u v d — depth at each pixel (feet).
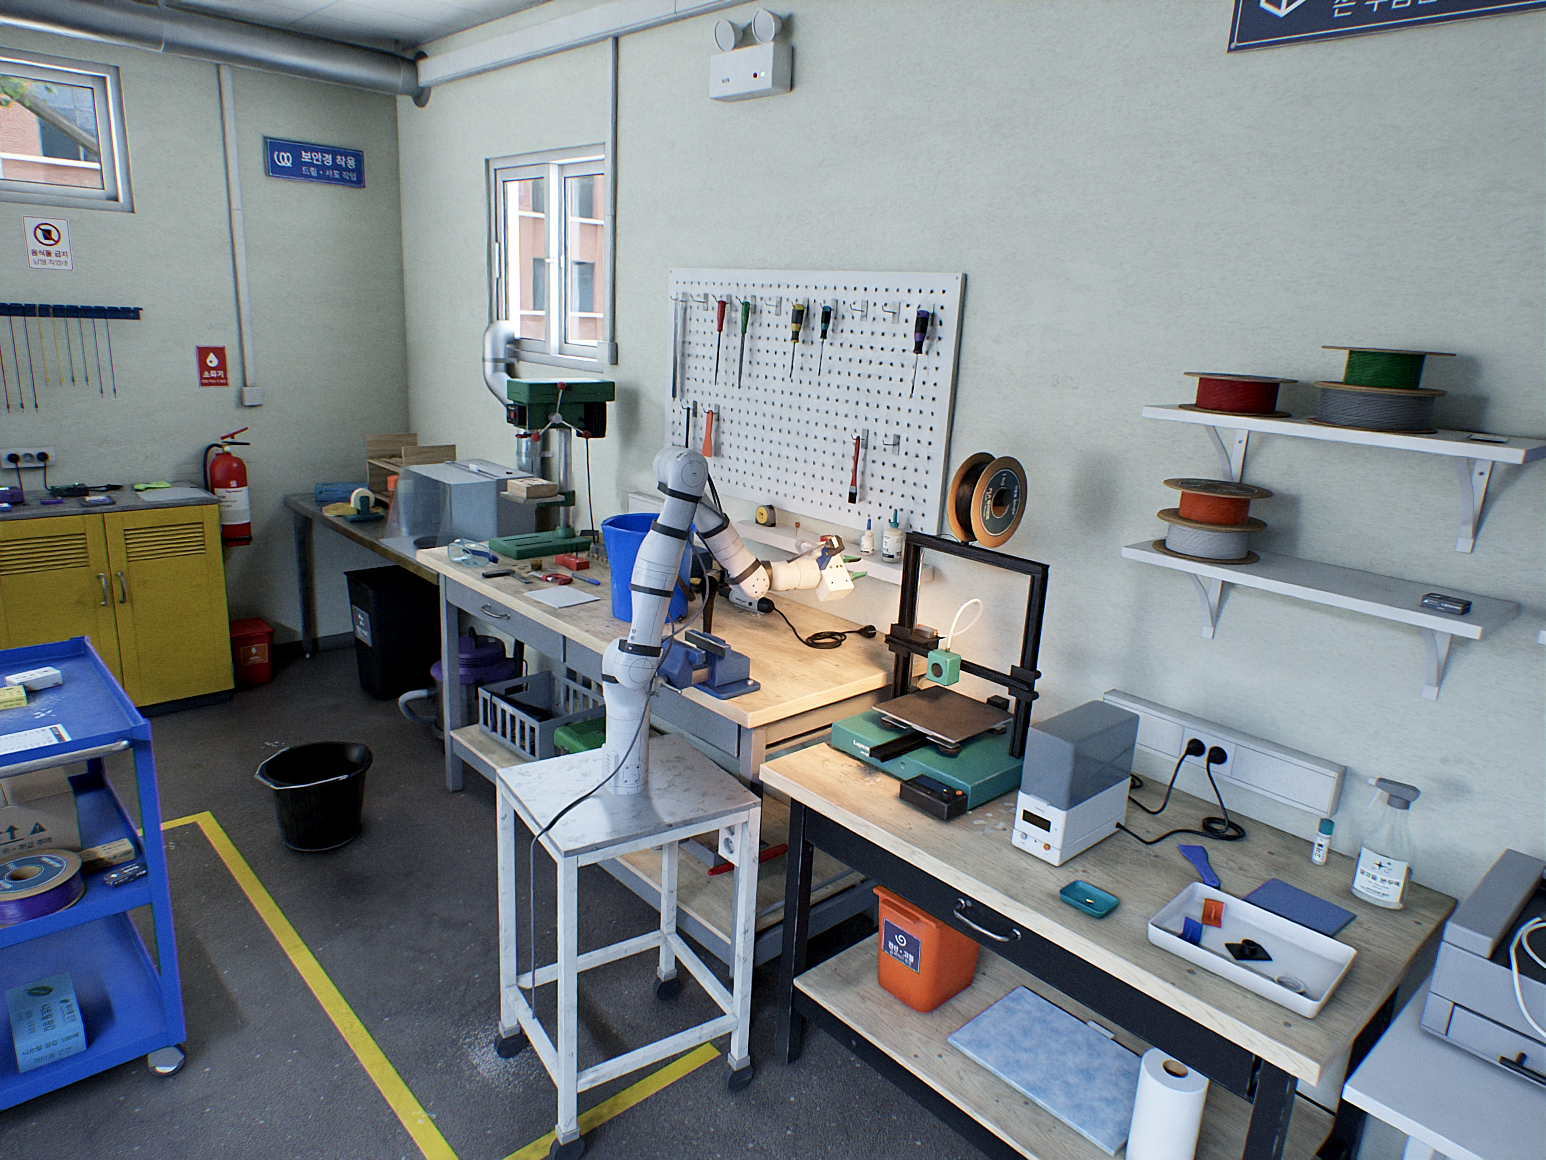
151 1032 7.509
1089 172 7.294
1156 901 5.957
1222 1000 5.110
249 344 14.663
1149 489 7.285
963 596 8.658
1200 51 6.613
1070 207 7.440
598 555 11.253
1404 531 6.119
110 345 13.586
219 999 8.415
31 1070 7.093
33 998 7.472
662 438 11.530
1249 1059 5.136
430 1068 7.798
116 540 12.784
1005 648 8.409
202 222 13.985
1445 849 6.190
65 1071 6.964
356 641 14.869
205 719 13.687
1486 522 5.804
